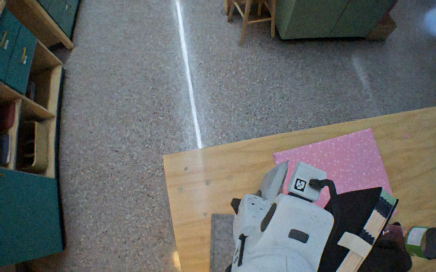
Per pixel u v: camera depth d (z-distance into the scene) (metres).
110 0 1.913
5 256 0.778
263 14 1.792
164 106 1.574
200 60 1.668
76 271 1.282
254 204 0.310
